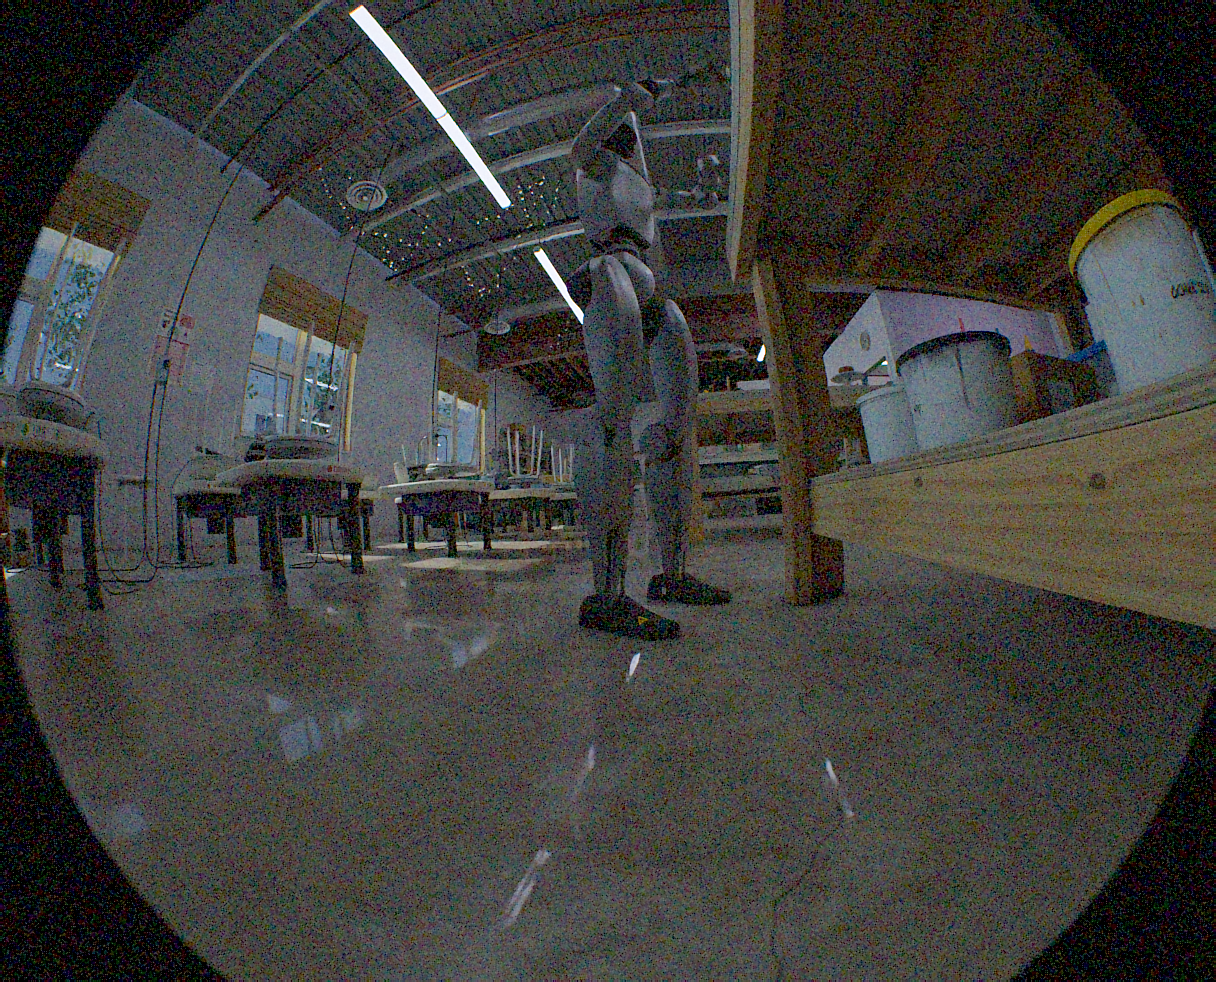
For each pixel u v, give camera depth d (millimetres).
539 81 2129
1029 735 138
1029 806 78
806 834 156
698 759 267
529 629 678
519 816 201
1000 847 66
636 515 10213
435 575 1327
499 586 1116
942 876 75
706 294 4775
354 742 258
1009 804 92
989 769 135
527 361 6997
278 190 2340
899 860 104
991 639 324
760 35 223
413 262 4586
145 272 1058
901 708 266
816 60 285
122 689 127
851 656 415
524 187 3562
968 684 256
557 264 5229
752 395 1997
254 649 414
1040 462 140
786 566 765
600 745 301
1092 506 95
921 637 409
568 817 203
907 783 168
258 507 1044
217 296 1977
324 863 106
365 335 4214
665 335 844
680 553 850
